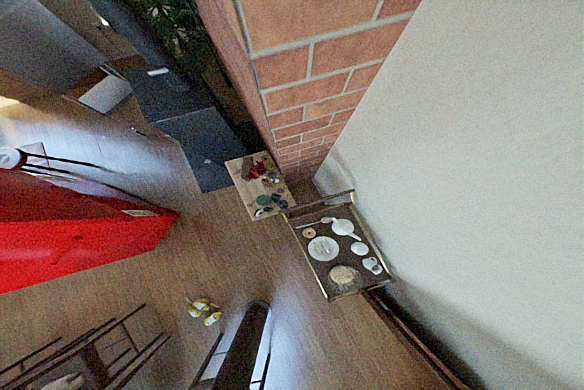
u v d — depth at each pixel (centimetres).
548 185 20.8
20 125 171.5
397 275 80.4
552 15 15.4
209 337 137.7
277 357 134.9
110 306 142.1
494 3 18.0
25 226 62.5
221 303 141.9
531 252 25.9
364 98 42.9
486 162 25.6
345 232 71.1
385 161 47.4
